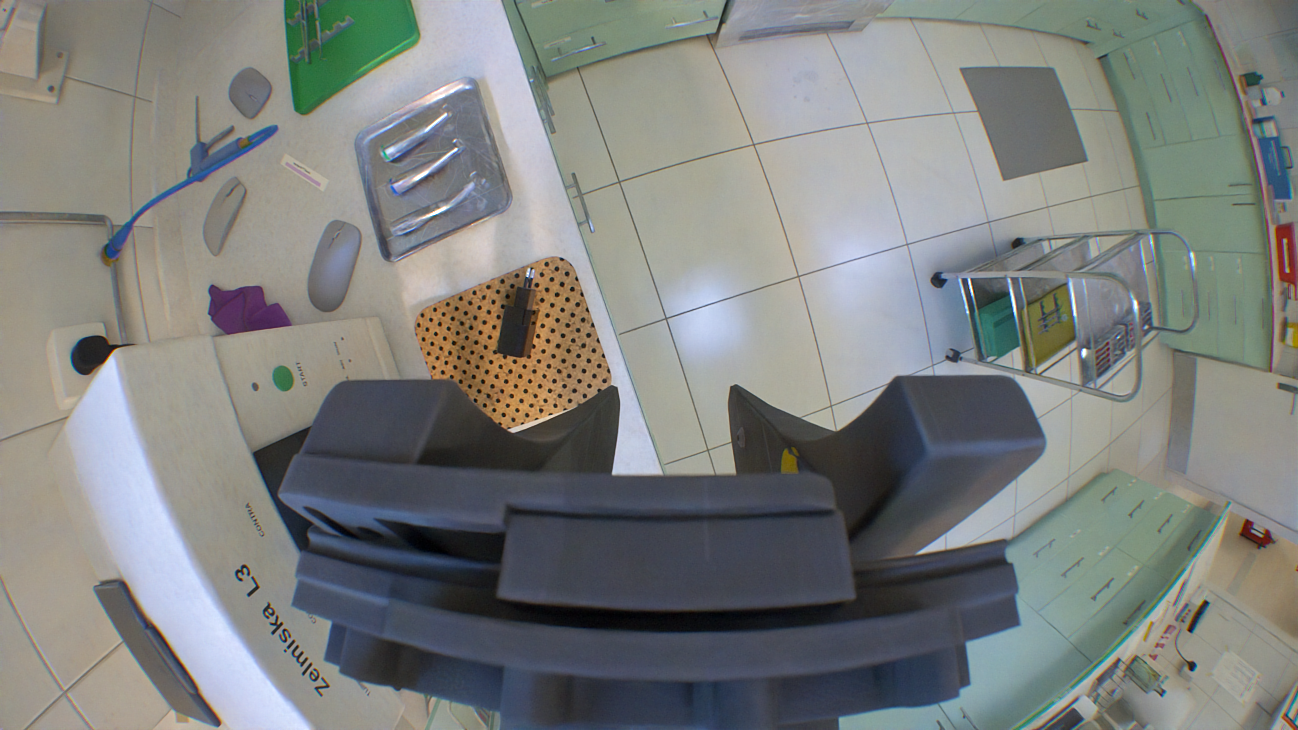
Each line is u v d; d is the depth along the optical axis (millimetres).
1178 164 836
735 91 1192
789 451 81
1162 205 1052
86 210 218
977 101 1164
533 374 441
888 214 1268
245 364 221
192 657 148
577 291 426
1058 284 926
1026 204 1246
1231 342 770
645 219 1272
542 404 447
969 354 1360
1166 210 1035
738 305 1323
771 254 1294
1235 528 1184
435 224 410
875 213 1267
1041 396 1399
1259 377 651
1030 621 1043
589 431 111
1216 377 1011
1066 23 849
